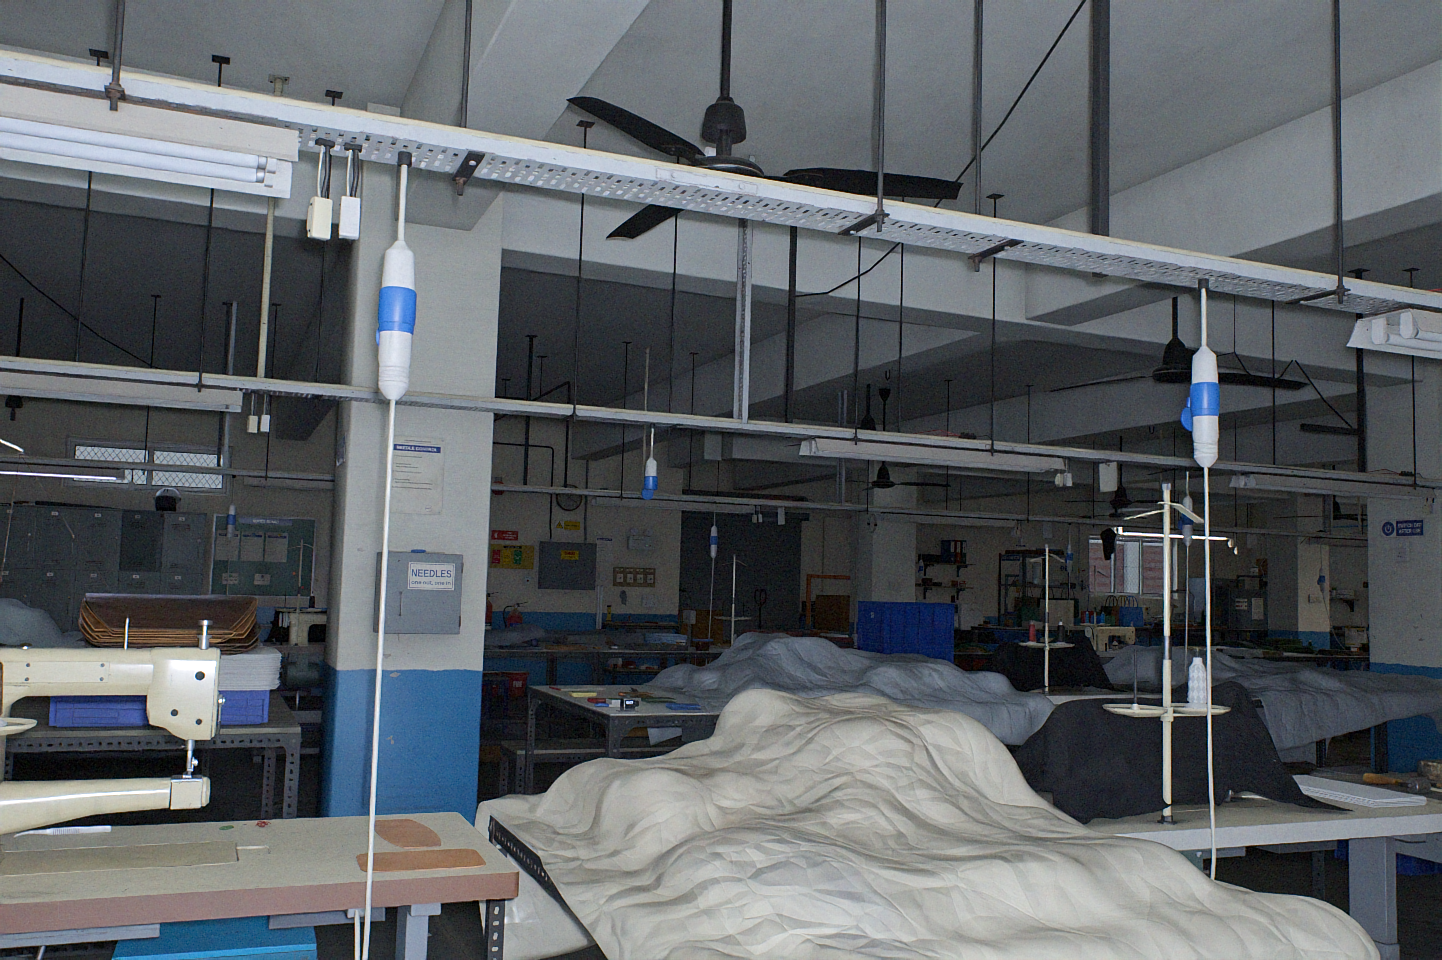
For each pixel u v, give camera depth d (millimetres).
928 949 1507
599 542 13843
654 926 1591
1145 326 6499
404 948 2033
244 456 12464
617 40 3131
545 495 13642
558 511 13687
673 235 5373
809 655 5373
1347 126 4449
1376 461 7684
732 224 5499
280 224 4793
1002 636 10601
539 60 3265
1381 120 4319
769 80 4447
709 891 1648
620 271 5363
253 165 1781
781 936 1522
